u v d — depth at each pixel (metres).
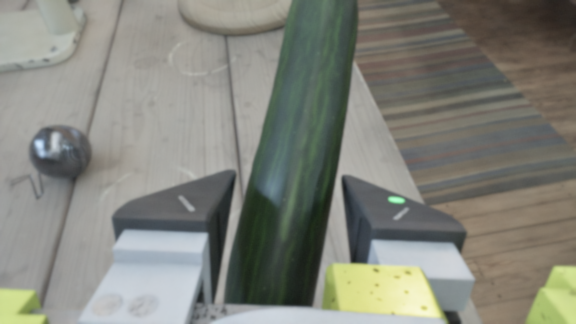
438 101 1.567
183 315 0.083
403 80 1.668
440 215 0.113
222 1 0.538
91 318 0.081
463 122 1.479
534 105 1.532
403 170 0.348
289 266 0.138
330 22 0.165
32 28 0.523
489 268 1.090
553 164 1.323
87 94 0.443
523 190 1.263
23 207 0.339
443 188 1.276
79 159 0.336
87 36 0.530
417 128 1.469
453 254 0.101
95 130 0.401
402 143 1.420
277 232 0.141
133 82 0.454
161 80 0.454
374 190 0.139
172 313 0.083
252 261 0.141
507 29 1.909
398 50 1.821
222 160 0.365
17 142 0.395
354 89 0.428
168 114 0.413
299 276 0.139
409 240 0.105
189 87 0.443
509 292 1.042
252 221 0.147
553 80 1.631
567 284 0.093
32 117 0.420
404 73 1.701
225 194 0.131
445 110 1.529
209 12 0.519
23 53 0.481
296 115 0.155
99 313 0.083
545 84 1.616
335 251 0.297
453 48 1.812
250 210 0.150
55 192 0.349
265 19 0.504
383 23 1.990
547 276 1.067
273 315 0.072
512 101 1.547
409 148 1.402
